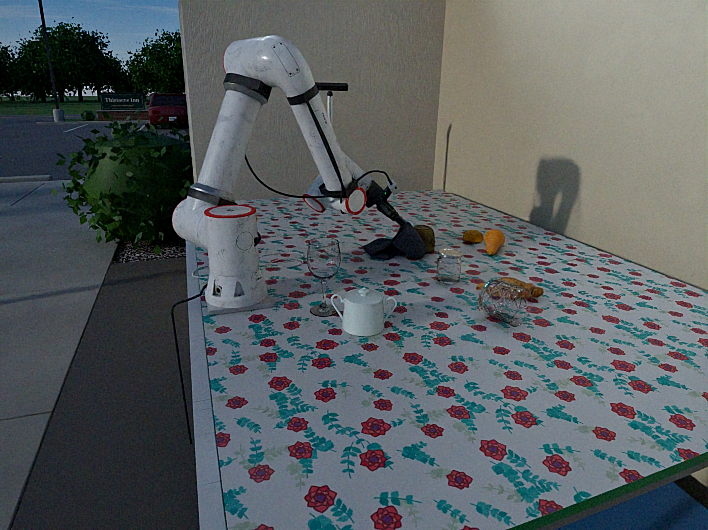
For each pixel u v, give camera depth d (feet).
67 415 6.214
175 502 4.934
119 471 5.315
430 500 1.862
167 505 4.892
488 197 7.331
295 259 4.539
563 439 2.211
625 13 4.713
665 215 4.563
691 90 4.173
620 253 5.118
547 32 5.770
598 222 5.362
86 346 7.942
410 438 2.207
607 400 2.507
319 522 1.753
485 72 7.052
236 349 2.947
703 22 3.991
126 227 12.726
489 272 4.349
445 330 3.248
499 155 6.959
